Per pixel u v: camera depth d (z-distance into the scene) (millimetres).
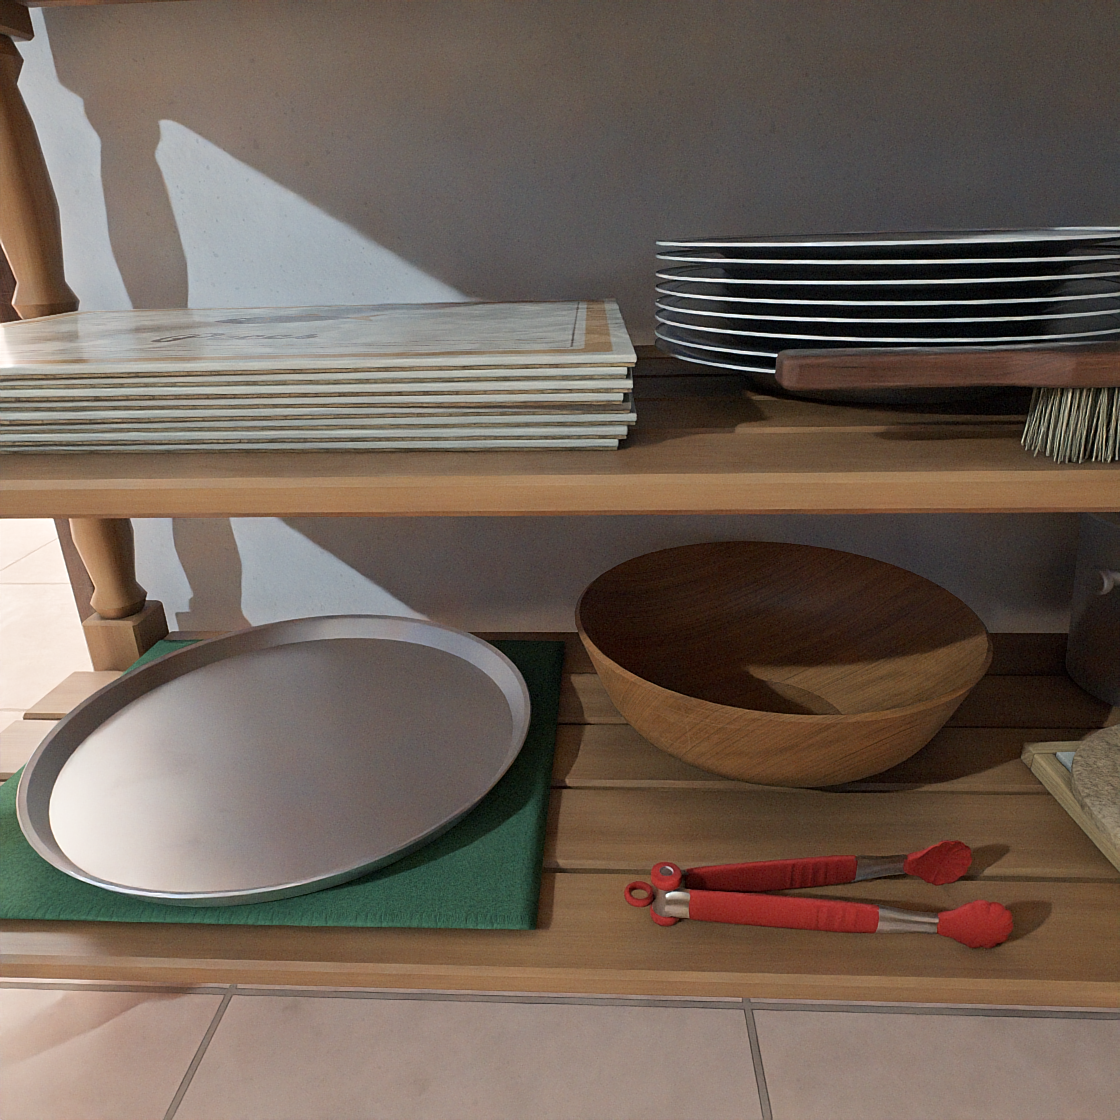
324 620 718
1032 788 524
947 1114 482
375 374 339
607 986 402
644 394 455
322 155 645
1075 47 593
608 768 551
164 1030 545
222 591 793
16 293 620
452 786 522
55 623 1132
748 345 425
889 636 603
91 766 552
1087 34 589
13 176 586
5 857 477
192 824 495
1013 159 621
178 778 537
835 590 641
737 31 600
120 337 438
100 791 526
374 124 635
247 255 676
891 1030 532
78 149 653
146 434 351
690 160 633
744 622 662
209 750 565
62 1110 497
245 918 430
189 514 322
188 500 319
